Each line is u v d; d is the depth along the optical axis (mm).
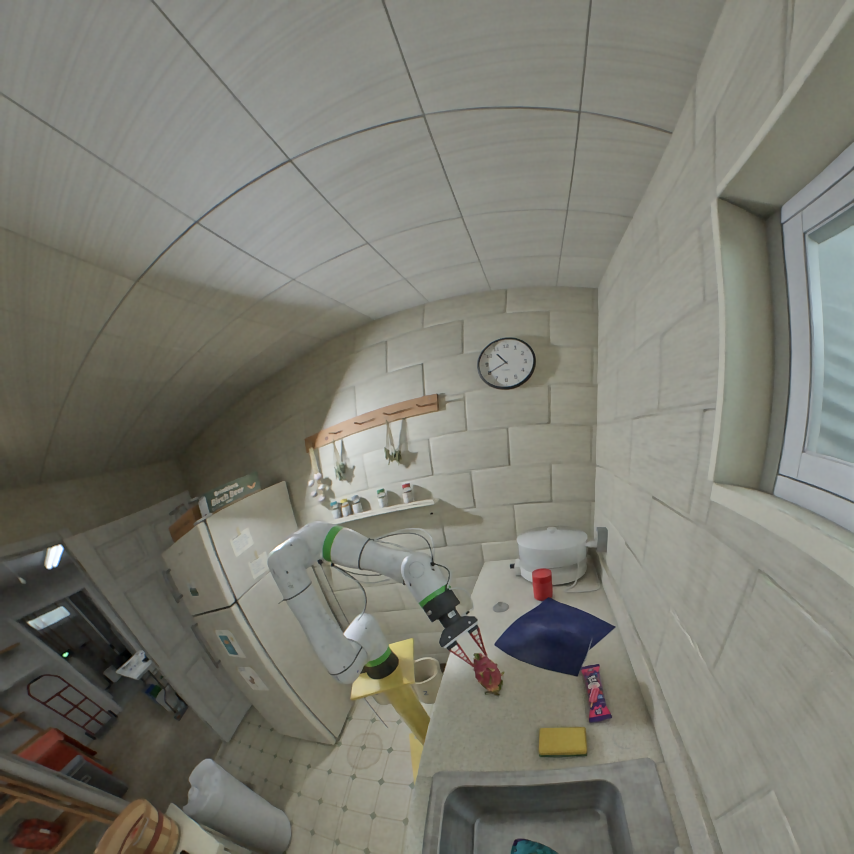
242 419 581
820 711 208
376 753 1387
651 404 536
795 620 248
